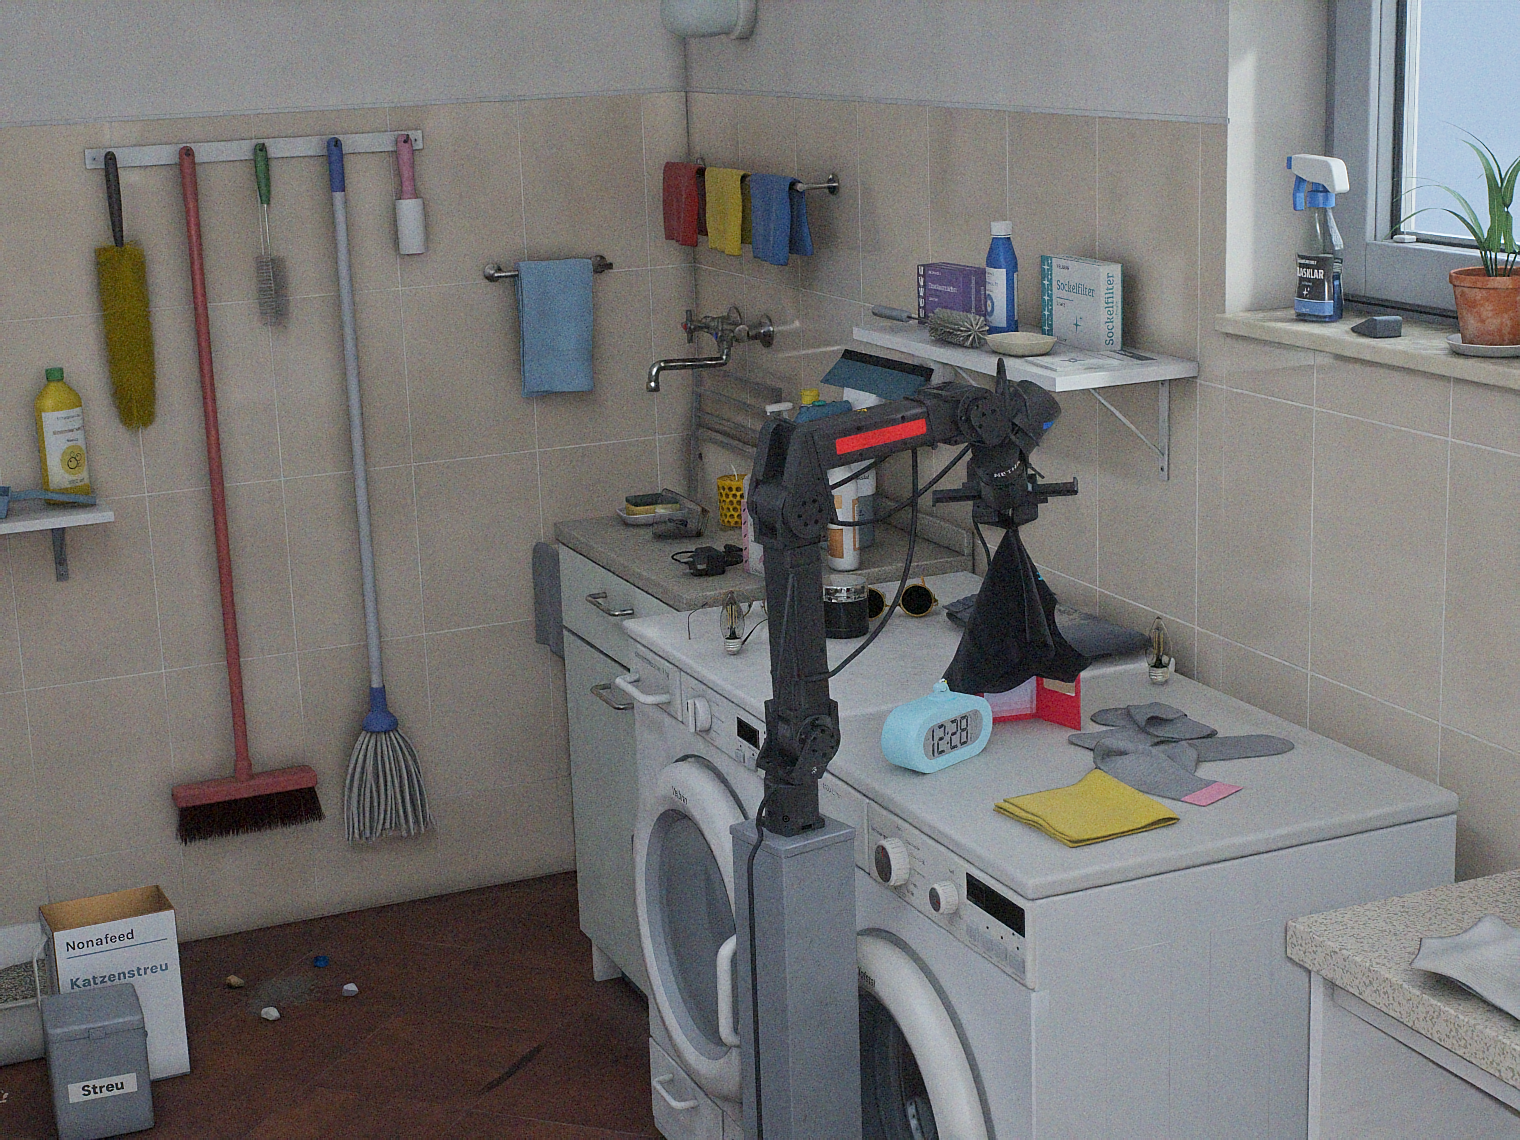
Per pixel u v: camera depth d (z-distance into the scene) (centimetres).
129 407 433.5
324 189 445.0
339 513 458.9
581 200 465.7
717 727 328.0
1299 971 263.7
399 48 445.4
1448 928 222.9
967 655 293.3
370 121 445.9
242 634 456.0
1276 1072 265.4
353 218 448.3
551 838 491.0
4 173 421.7
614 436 478.5
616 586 393.3
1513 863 273.1
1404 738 288.5
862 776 281.6
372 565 458.5
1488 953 208.4
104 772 450.7
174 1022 402.7
